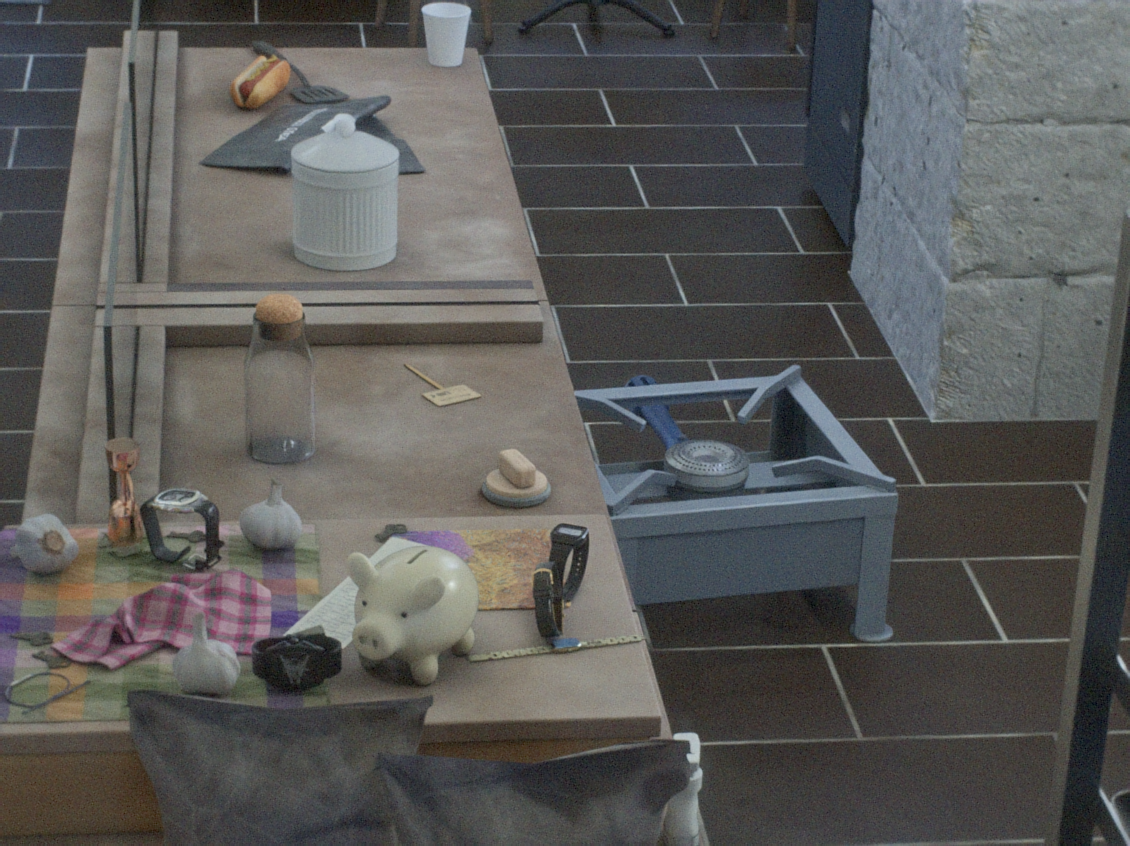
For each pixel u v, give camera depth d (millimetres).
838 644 4701
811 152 6693
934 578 4930
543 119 7178
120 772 2449
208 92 4396
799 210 6624
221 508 3068
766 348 5852
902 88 5781
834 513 4603
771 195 6713
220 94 4389
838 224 6407
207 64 4528
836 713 4490
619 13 8080
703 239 6426
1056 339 5500
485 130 4273
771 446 5102
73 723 2432
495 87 7407
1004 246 5404
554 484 3152
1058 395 5551
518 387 3394
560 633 2584
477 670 2540
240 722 2319
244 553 2732
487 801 2248
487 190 4029
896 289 5833
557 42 7798
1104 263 5441
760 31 7964
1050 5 5204
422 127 4276
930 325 5564
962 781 4315
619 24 7979
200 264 3727
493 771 2247
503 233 3872
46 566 2658
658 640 4690
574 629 2617
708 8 8159
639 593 4579
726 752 4370
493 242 3839
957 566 4975
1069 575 4957
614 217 6538
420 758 2228
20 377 5586
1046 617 4811
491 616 2634
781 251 6373
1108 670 1760
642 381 5150
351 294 3569
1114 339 1675
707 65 7649
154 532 2707
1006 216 5379
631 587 4565
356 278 3701
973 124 5293
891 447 5424
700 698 4519
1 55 7520
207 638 2569
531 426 3292
